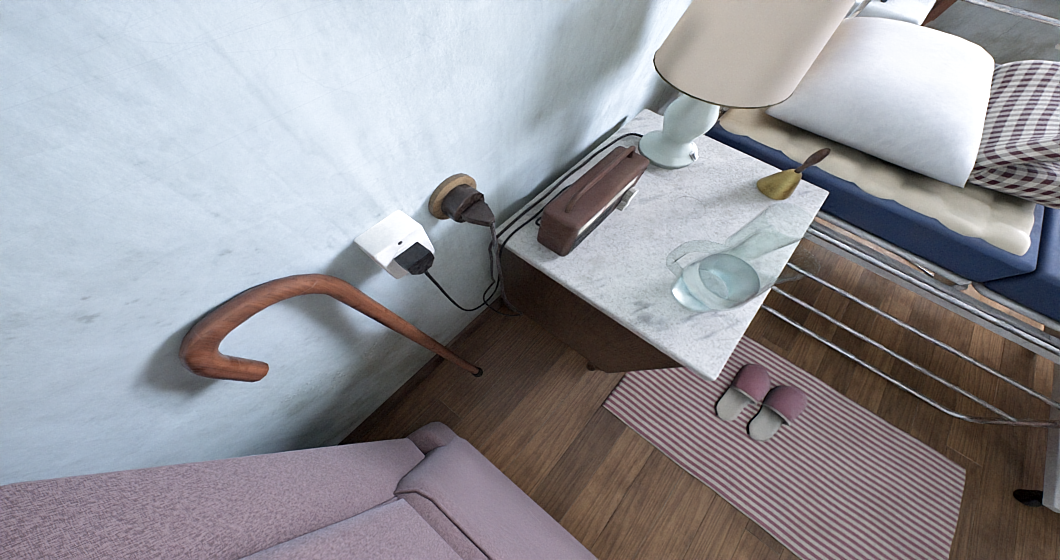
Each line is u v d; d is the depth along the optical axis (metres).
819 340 1.086
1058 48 1.512
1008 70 0.855
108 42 0.129
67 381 0.209
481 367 1.040
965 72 0.750
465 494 0.502
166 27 0.137
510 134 0.407
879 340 1.138
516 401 0.994
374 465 0.447
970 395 0.901
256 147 0.196
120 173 0.158
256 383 0.370
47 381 0.200
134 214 0.174
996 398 1.056
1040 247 0.690
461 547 0.399
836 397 1.029
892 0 1.263
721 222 0.569
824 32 0.366
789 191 0.583
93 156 0.147
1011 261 0.665
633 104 0.703
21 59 0.117
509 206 0.575
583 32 0.370
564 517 0.859
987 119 0.785
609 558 0.822
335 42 0.189
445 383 1.012
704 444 0.952
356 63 0.206
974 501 0.914
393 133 0.267
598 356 0.803
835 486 0.914
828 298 1.211
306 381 0.460
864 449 0.963
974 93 0.711
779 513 0.876
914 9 1.232
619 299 0.489
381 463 0.466
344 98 0.216
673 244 0.542
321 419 0.615
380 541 0.295
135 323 0.216
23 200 0.141
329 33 0.183
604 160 0.479
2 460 0.213
